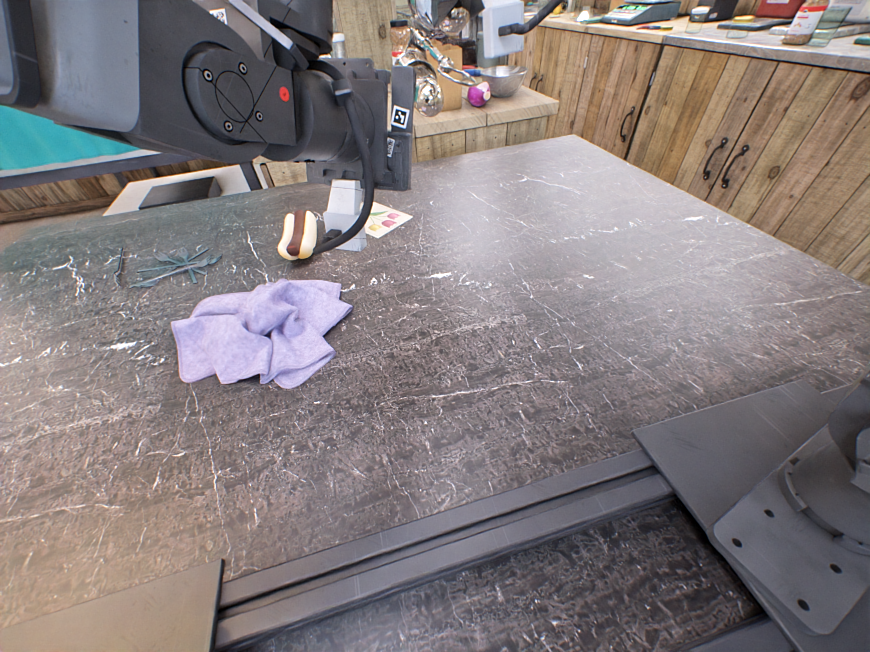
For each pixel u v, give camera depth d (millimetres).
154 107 141
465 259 628
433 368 458
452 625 277
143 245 748
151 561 324
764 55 1405
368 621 282
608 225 673
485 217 729
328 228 335
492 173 884
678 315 494
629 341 467
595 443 372
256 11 175
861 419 208
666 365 436
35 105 117
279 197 873
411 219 746
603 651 261
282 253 625
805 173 1373
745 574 248
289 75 184
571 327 492
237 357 472
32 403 466
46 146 1107
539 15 287
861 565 242
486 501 302
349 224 327
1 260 743
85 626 257
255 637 258
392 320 529
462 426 397
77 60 120
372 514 338
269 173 1017
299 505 349
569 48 2442
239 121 167
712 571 290
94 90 125
